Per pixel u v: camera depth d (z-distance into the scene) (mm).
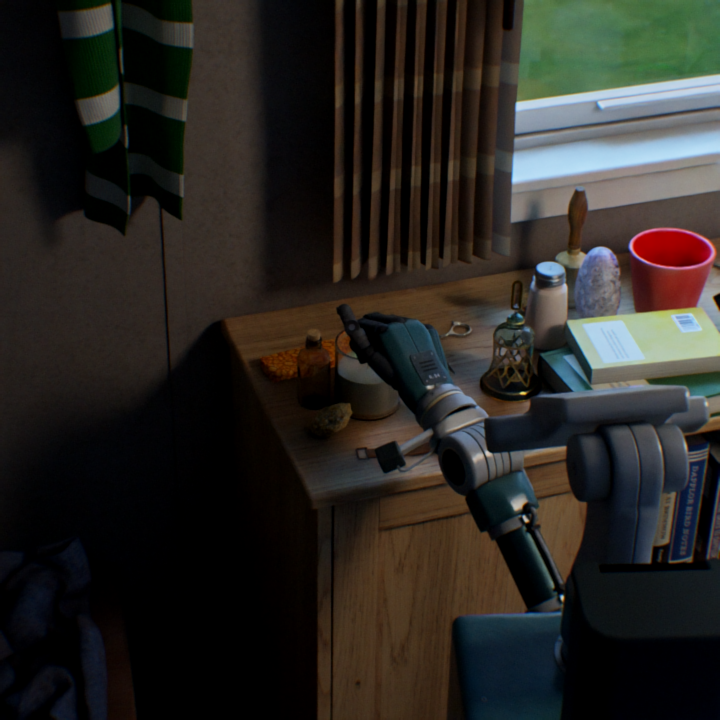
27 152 2100
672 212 2471
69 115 2093
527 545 1868
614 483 1328
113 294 2243
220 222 2239
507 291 2373
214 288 2289
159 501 2445
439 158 2180
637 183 2409
